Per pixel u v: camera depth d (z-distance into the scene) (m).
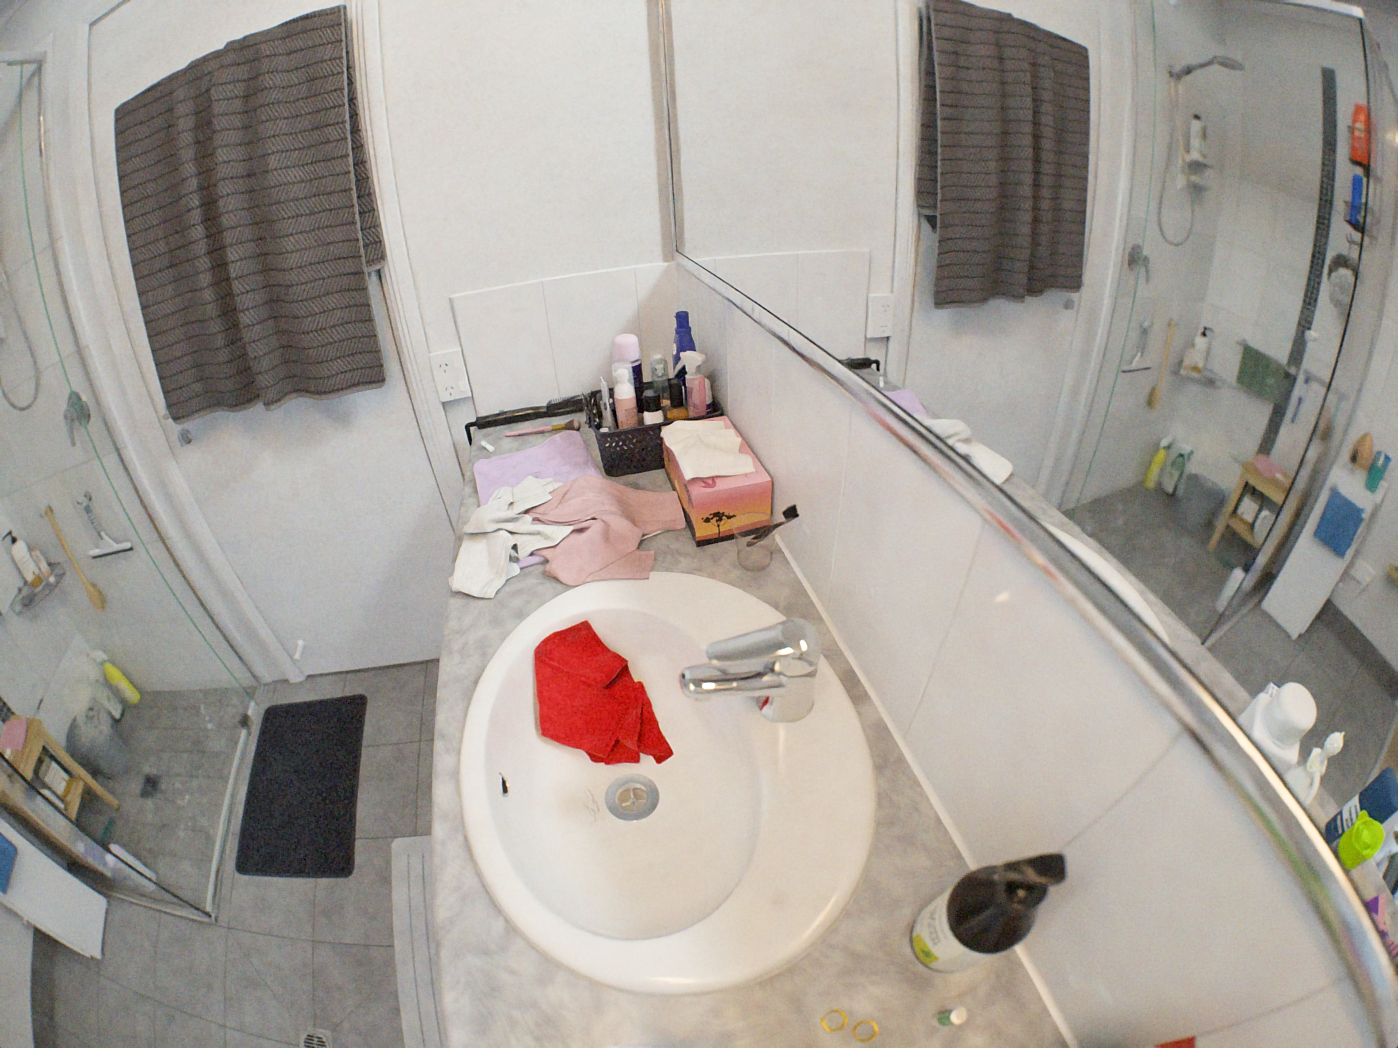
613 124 0.962
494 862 0.403
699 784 0.594
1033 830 0.309
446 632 0.675
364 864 0.965
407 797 1.149
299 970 0.672
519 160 0.952
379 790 1.155
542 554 0.782
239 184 0.719
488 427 1.177
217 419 0.999
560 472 0.968
